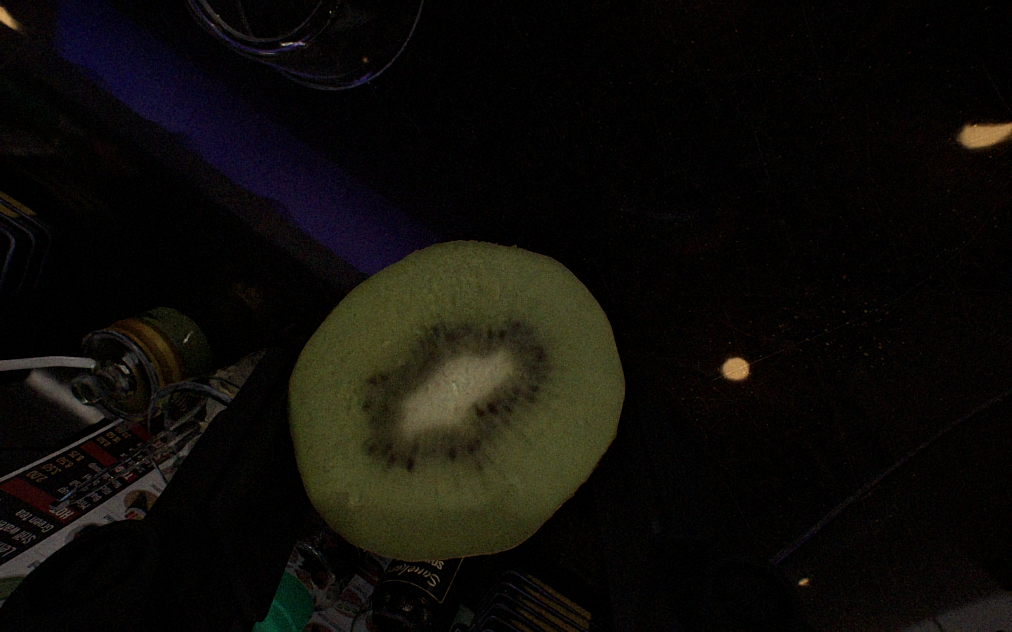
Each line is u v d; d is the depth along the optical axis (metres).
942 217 0.274
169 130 0.386
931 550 0.332
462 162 0.334
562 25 0.294
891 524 0.334
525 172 0.325
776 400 0.328
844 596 0.358
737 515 0.361
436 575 0.372
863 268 0.292
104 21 0.371
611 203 0.317
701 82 0.285
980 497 0.315
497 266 0.098
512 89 0.312
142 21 0.363
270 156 0.370
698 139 0.294
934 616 0.346
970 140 0.262
